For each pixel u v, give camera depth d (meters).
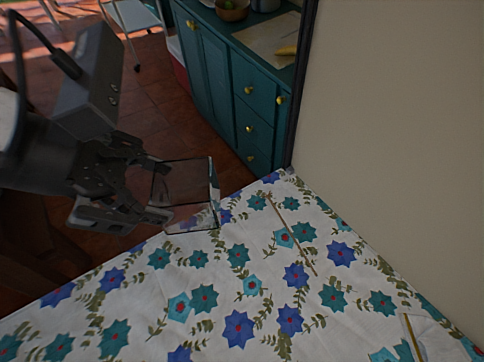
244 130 1.597
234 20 1.338
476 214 0.438
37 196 1.280
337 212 0.735
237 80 1.392
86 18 3.462
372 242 0.670
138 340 0.584
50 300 0.645
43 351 0.589
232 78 1.476
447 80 0.388
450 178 0.442
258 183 0.820
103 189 0.304
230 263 0.669
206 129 2.208
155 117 2.323
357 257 0.669
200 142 2.115
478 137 0.389
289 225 0.727
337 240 0.697
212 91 1.772
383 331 0.579
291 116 0.682
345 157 0.610
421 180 0.482
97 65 0.222
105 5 2.866
